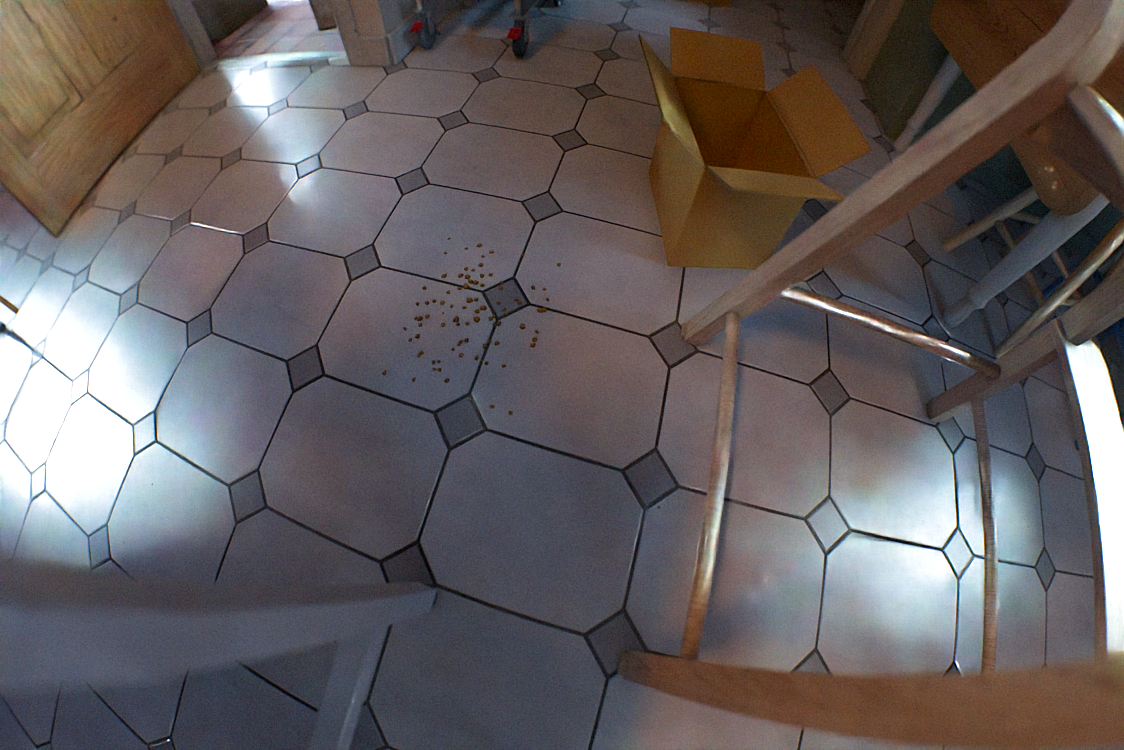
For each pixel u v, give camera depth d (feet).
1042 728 0.297
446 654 1.658
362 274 2.490
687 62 2.232
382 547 1.839
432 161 2.929
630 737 1.529
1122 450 0.908
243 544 1.789
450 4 4.043
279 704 1.492
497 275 2.493
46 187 2.438
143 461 1.915
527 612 1.750
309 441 2.034
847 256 2.690
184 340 2.261
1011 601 1.675
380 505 1.920
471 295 2.429
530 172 2.886
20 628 0.185
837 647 1.665
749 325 2.403
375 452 2.027
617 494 1.982
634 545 1.884
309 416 2.090
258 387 2.147
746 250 2.418
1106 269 2.892
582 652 1.684
